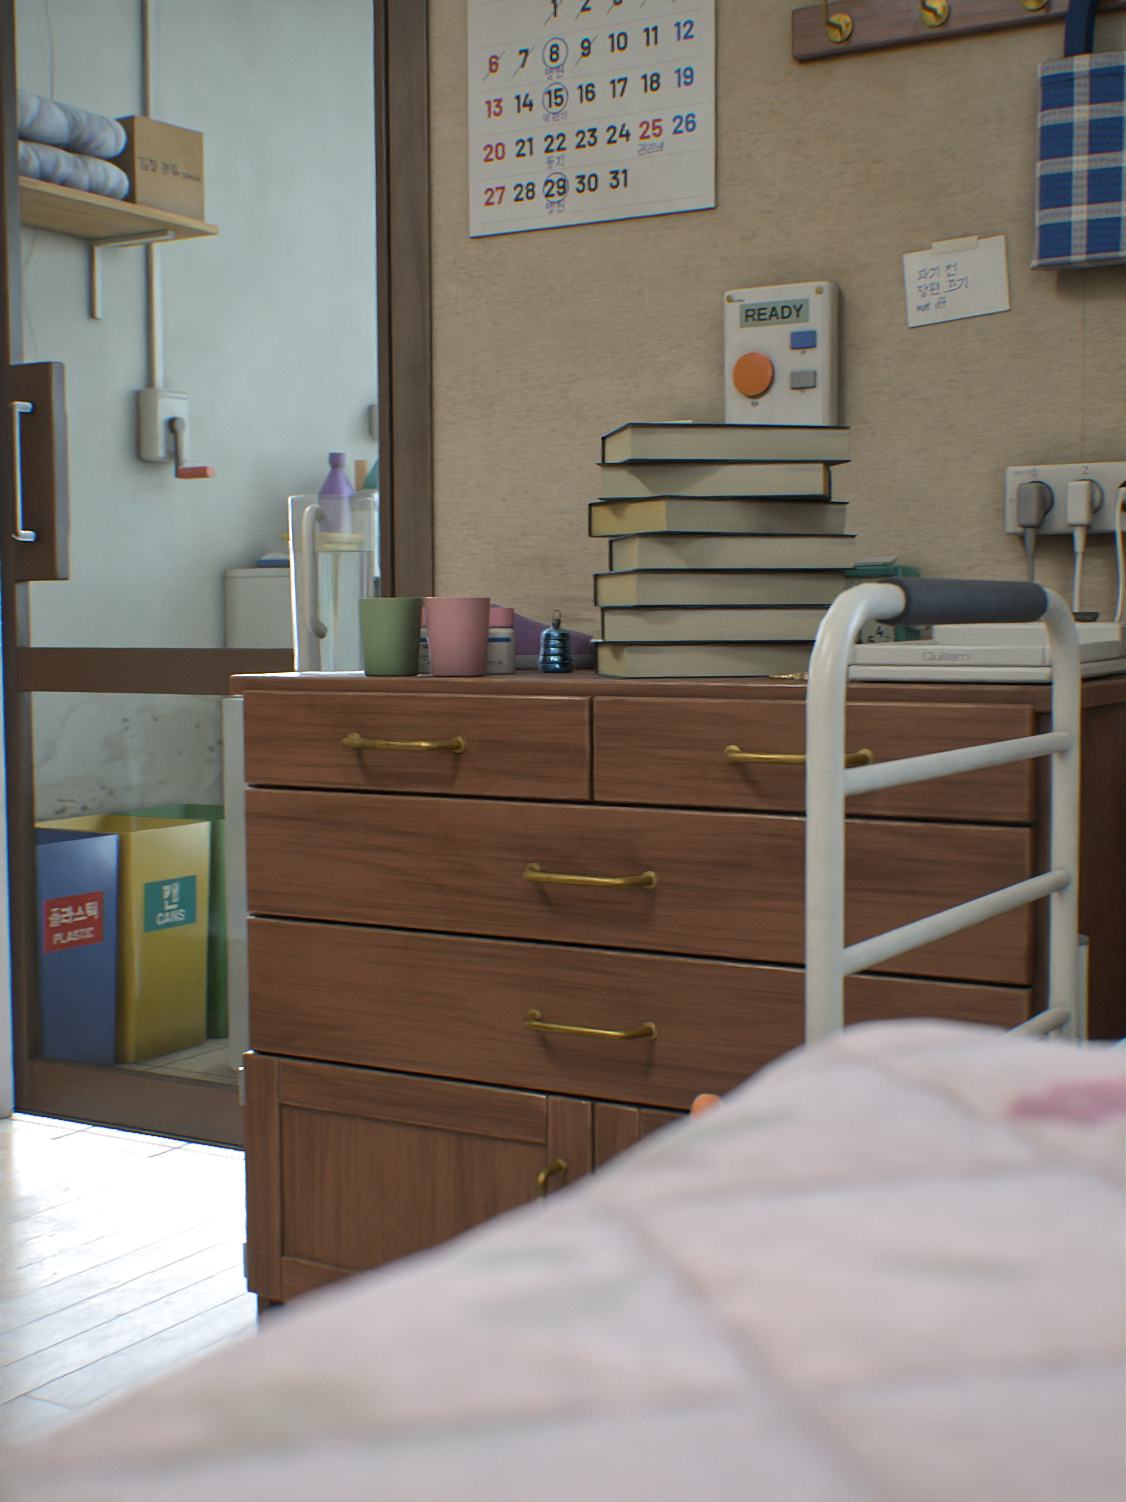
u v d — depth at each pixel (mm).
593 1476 210
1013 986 1701
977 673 1717
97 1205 2717
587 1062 1912
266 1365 242
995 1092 387
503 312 2455
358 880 2039
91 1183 2823
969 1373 243
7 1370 2124
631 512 1948
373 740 1973
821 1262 280
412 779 1996
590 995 1905
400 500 2543
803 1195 319
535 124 2409
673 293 2333
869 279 2208
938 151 2158
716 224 2299
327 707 2046
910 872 1730
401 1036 2024
